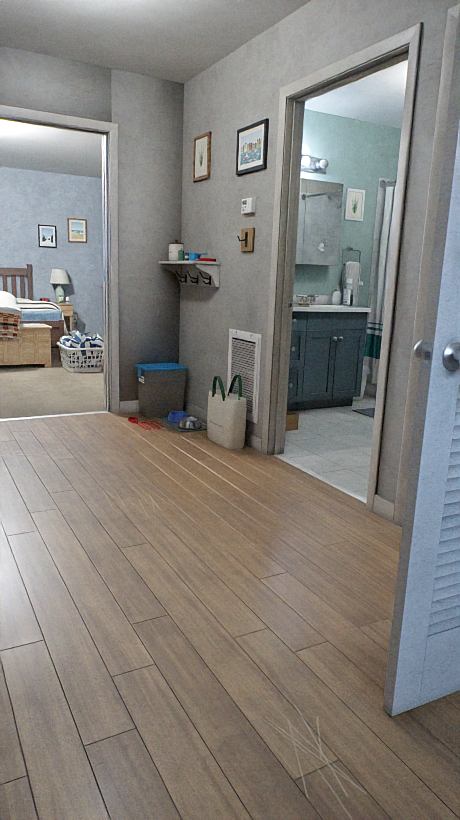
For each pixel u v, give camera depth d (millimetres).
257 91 3419
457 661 1529
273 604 1963
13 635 1743
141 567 2176
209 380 4253
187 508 2743
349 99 4493
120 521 2571
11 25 3366
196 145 4130
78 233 8733
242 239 3656
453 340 1275
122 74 4055
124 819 1170
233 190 3748
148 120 4205
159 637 1761
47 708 1459
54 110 3899
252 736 1395
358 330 4888
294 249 3387
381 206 5358
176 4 3025
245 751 1350
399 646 1413
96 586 2033
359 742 1389
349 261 5323
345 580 2139
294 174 3272
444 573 1435
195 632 1792
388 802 1232
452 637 1497
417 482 1322
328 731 1419
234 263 3805
